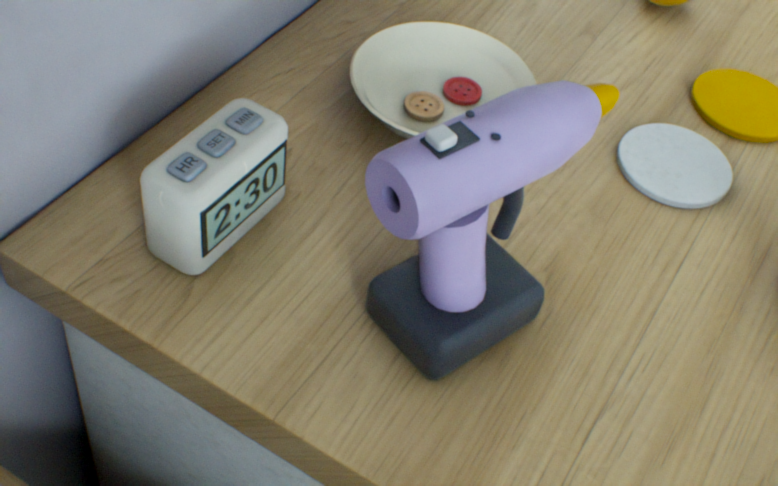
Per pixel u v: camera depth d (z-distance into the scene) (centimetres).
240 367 50.1
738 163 67.2
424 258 47.9
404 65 68.3
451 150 41.3
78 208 56.0
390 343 52.5
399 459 47.8
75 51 52.3
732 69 73.8
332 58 68.9
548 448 49.4
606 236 60.4
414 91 66.9
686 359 54.6
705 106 70.1
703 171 65.1
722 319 57.0
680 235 61.4
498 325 51.3
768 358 55.5
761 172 66.8
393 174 40.9
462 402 50.6
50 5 49.0
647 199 63.3
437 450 48.4
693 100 70.9
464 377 51.7
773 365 55.2
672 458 50.0
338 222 58.1
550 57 72.7
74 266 53.1
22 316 59.4
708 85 72.0
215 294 53.2
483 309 51.1
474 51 69.3
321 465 48.6
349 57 69.3
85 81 54.2
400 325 50.5
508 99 44.6
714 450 50.7
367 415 49.2
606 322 55.6
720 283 59.0
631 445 50.2
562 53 73.2
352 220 58.4
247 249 55.7
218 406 50.7
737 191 65.1
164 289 52.9
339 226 57.9
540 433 49.9
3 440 64.0
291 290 54.1
